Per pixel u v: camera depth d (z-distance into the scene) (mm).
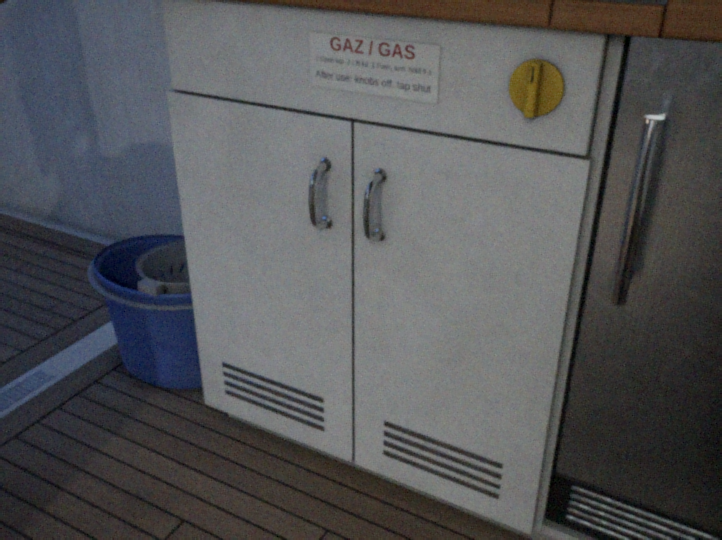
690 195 871
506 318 1041
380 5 922
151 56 1969
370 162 1046
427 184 1014
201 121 1175
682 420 999
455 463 1209
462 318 1079
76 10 2037
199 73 1136
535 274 988
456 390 1143
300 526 1315
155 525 1318
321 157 1086
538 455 1115
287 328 1276
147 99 2043
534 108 873
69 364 1762
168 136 2062
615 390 1031
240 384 1407
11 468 1447
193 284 1353
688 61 813
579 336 1024
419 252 1069
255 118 1118
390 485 1405
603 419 1061
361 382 1240
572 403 1076
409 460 1259
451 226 1023
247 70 1087
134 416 1587
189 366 1637
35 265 2219
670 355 968
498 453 1154
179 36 1125
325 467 1448
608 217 932
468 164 970
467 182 982
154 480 1417
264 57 1062
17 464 1457
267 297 1269
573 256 950
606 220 935
